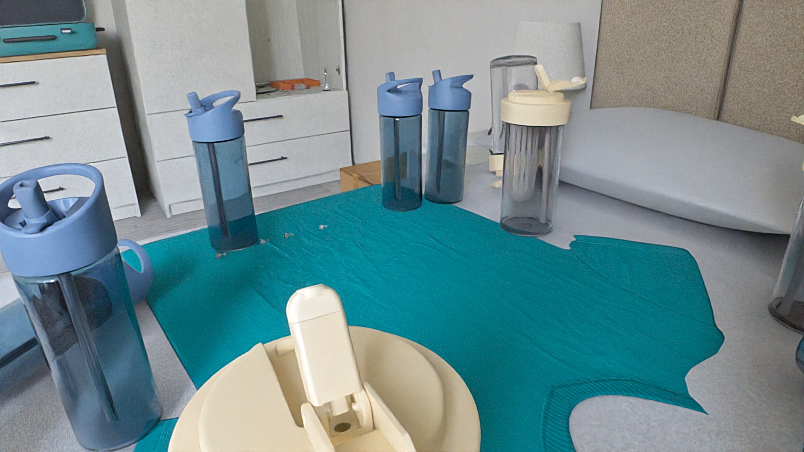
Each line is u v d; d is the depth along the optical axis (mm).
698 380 472
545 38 1351
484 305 600
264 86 2868
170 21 2089
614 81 1342
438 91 849
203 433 147
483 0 1779
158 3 2041
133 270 567
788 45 988
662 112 995
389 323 569
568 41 1353
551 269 680
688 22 1145
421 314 585
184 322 578
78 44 1987
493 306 598
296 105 2532
